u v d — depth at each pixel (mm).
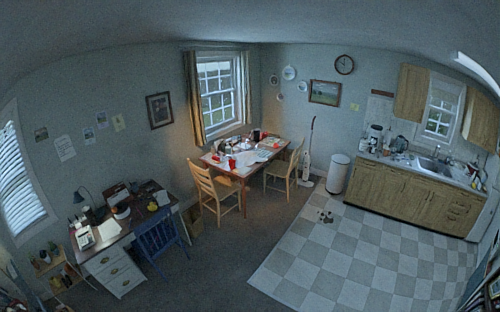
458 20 218
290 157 3270
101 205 1564
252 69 3061
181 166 2386
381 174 2061
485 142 1043
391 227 2062
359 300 1299
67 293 1007
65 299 899
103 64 1286
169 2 622
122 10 559
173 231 1706
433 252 1477
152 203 1540
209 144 2716
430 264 1345
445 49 741
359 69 2262
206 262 1848
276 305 1400
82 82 1175
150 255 1424
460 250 1219
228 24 1249
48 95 925
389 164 1928
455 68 1224
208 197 2868
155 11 702
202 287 1571
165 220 2283
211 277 1683
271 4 772
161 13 756
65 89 1056
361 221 2255
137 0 507
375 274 1518
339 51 2328
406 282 1290
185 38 1743
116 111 1529
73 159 1257
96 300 1147
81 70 1131
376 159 2017
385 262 1618
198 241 2110
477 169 1218
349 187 2411
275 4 770
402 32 840
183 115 2214
